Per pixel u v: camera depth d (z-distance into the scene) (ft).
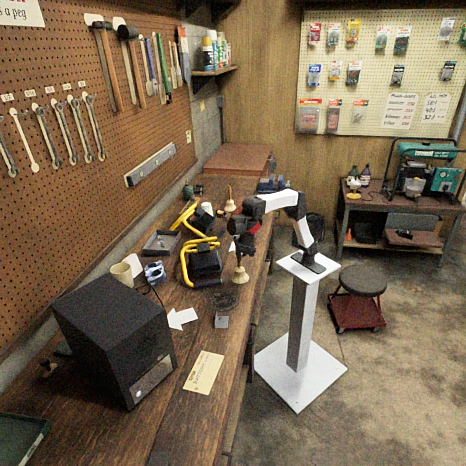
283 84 9.510
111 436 2.844
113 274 4.318
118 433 2.866
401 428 5.807
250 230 3.953
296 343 6.276
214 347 3.662
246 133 10.481
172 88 6.457
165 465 2.625
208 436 2.839
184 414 3.007
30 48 3.138
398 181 9.216
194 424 2.928
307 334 6.207
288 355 6.694
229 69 8.408
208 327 3.918
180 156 7.186
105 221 4.607
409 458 5.391
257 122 10.233
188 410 3.039
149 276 4.568
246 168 8.464
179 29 6.321
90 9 3.921
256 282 4.651
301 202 4.282
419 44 8.409
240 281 4.607
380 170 10.461
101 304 2.977
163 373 3.241
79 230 4.075
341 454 5.446
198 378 3.317
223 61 8.270
